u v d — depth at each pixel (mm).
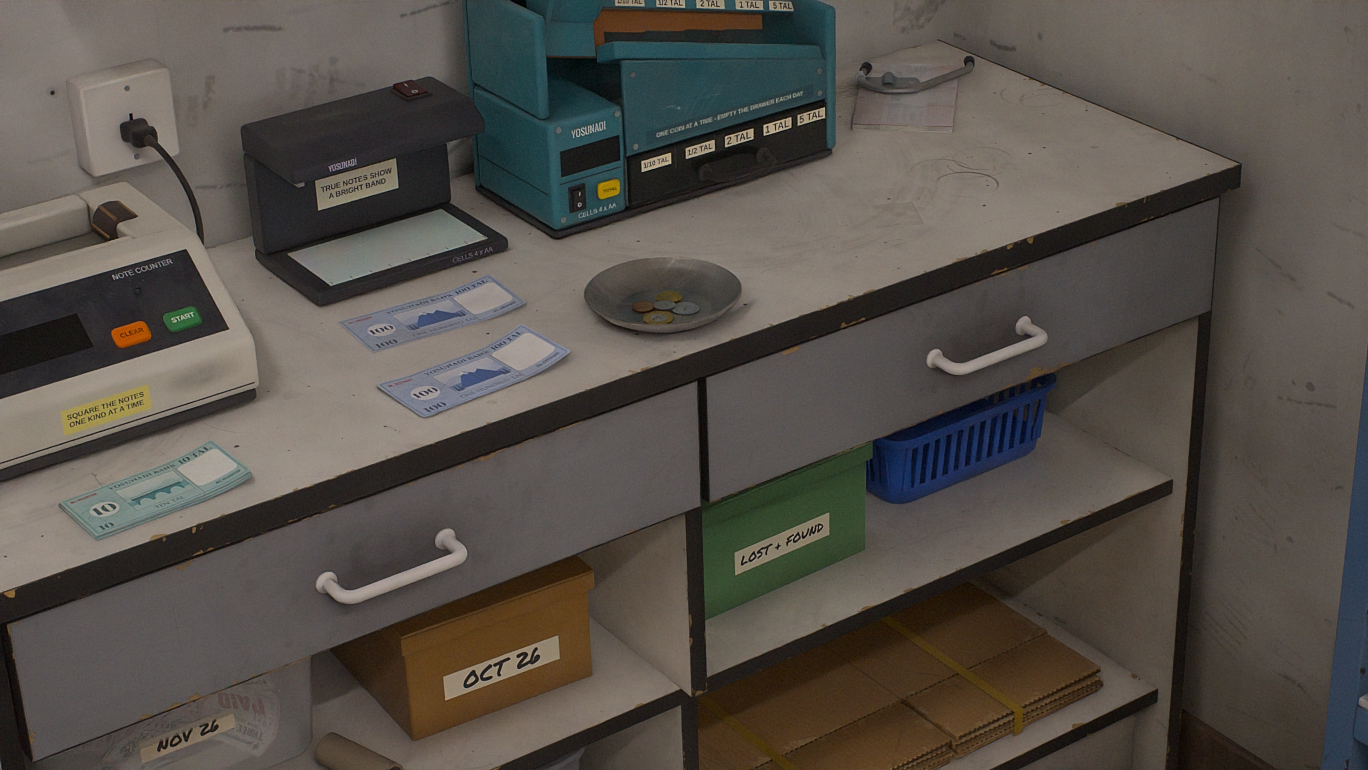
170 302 2044
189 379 2030
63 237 2154
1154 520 2709
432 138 2271
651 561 2317
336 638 2034
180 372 2023
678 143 2478
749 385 2198
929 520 2601
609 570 2393
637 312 2206
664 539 2284
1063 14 2679
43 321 1998
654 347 2153
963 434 2625
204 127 2330
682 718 2359
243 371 2057
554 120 2309
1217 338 2628
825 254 2312
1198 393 2600
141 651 1927
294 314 2232
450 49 2456
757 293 2242
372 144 2242
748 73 2410
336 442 2019
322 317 2225
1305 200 2465
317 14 2355
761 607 2464
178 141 2282
